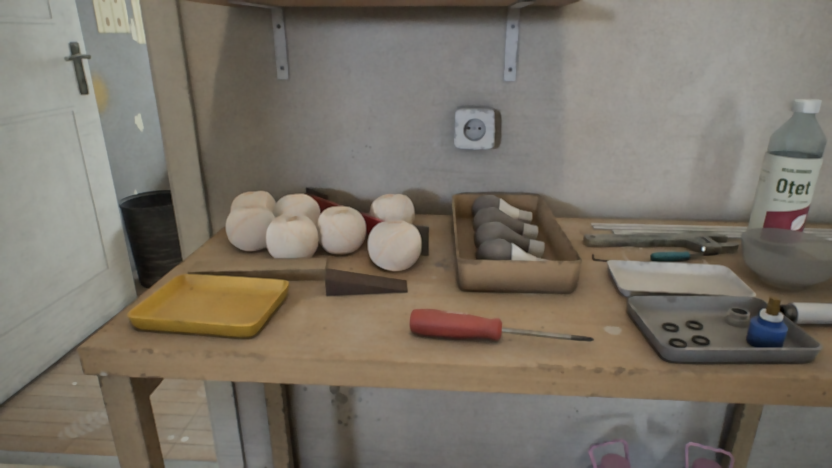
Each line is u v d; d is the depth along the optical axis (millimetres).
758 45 897
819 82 911
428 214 1031
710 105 937
